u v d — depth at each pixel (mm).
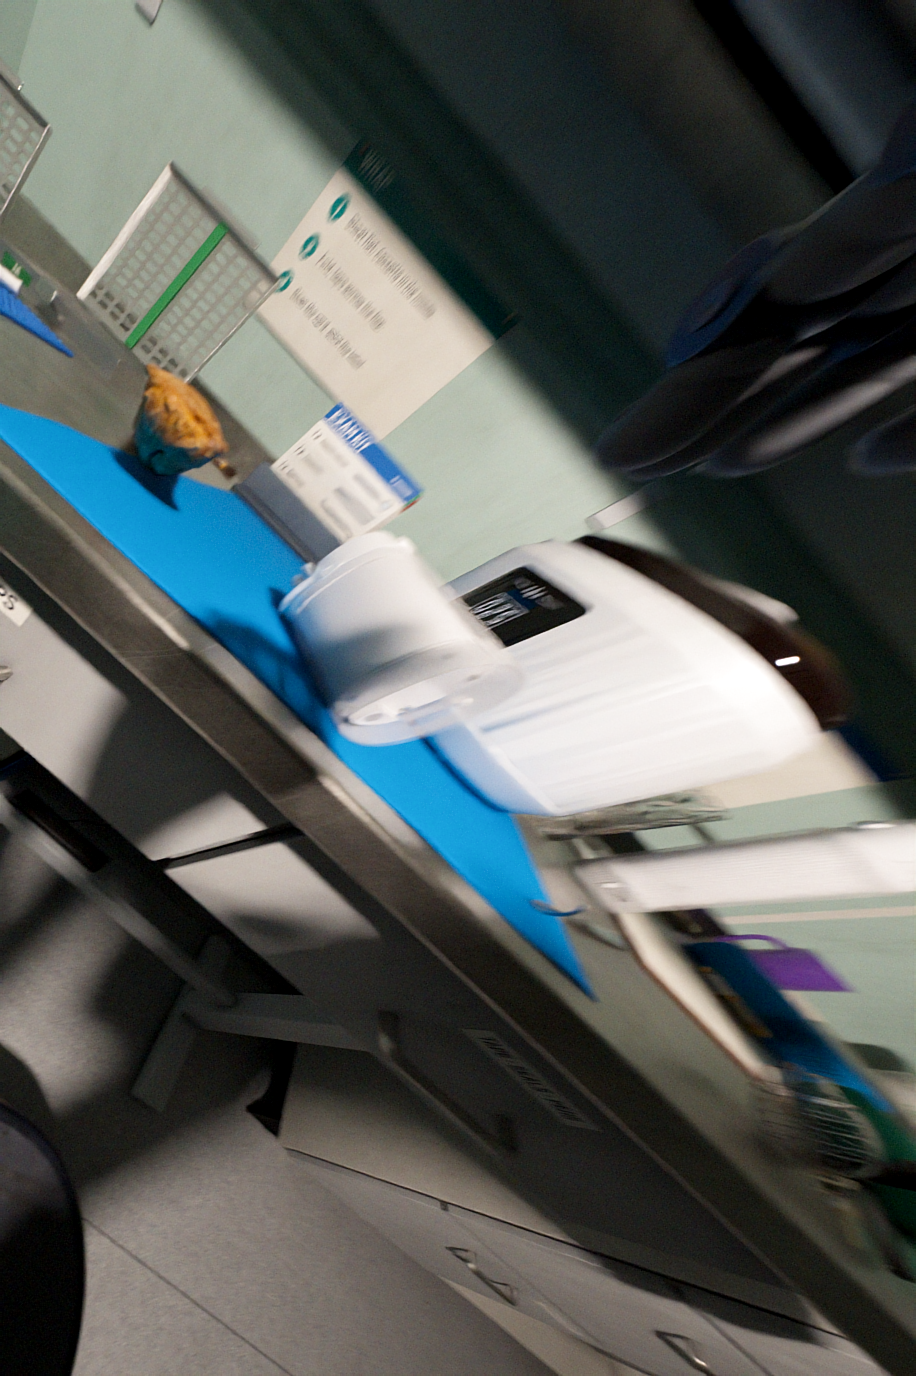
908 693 493
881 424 74
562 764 264
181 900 1382
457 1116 265
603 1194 295
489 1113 299
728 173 352
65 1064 918
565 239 425
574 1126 266
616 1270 589
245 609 239
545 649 262
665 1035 261
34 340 316
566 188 409
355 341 525
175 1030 1056
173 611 177
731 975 540
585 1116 255
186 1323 795
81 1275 545
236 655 190
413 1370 987
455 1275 925
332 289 509
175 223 429
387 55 407
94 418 288
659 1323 620
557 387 480
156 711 218
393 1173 818
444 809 247
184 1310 804
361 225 472
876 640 481
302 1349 880
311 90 439
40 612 214
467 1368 1065
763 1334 513
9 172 422
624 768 253
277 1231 982
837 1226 248
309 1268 978
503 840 294
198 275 440
